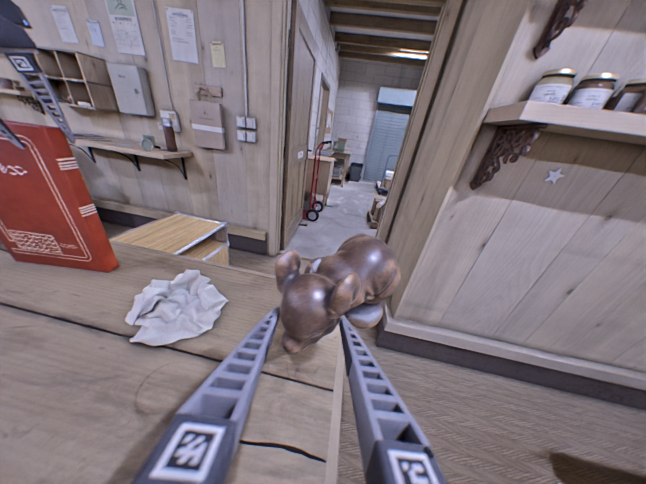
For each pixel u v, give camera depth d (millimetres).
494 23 850
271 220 2054
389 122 5755
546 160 827
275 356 364
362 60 5258
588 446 1090
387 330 1325
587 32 658
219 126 1675
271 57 1457
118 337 357
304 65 1903
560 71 646
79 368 309
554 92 662
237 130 1700
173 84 1658
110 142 1758
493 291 1132
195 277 453
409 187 1594
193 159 1918
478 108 807
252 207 2042
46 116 1973
